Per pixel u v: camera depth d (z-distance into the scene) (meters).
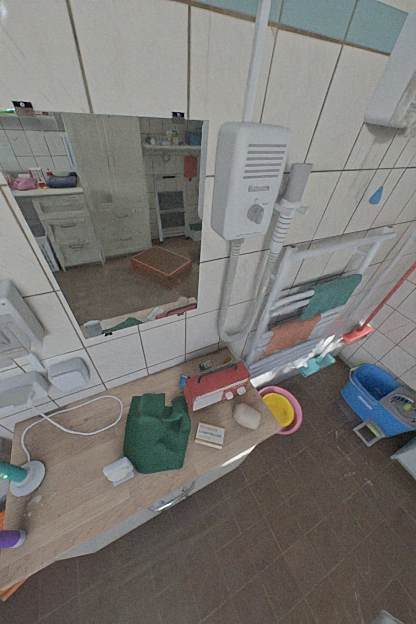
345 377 1.859
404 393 1.500
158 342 0.753
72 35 0.274
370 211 0.787
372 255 0.859
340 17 0.379
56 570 1.014
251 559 1.079
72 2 0.259
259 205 0.450
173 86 0.345
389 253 1.085
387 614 0.987
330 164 0.575
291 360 1.239
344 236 0.818
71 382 0.623
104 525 0.548
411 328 1.445
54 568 1.018
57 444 0.666
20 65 0.272
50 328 0.534
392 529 1.193
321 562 1.087
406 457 1.330
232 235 0.482
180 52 0.324
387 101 0.479
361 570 1.077
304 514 1.212
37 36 0.263
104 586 0.991
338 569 1.074
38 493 0.583
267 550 1.105
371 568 1.084
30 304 0.474
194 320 0.759
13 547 0.500
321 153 0.541
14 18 0.249
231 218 0.454
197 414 0.757
